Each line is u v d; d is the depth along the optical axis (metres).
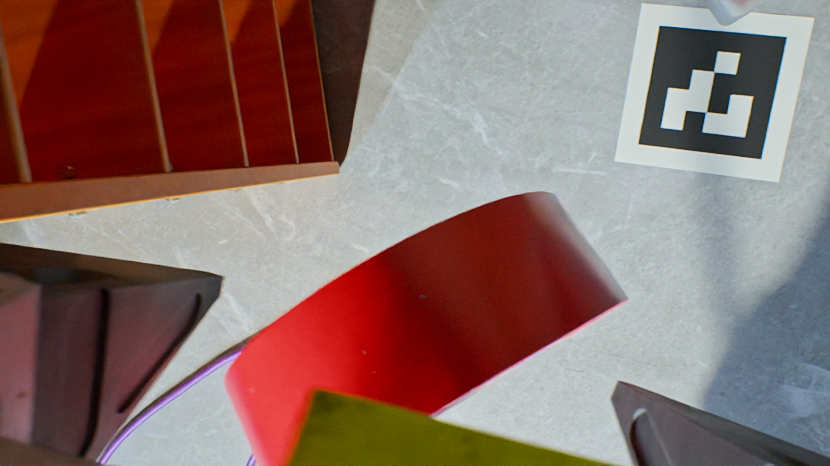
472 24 0.307
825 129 0.279
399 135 0.323
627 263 0.307
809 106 0.279
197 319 0.111
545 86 0.303
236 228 0.351
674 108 0.292
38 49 0.172
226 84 0.214
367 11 0.317
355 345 0.099
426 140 0.320
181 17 0.215
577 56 0.298
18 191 0.119
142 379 0.093
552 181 0.309
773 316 0.295
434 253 0.102
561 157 0.306
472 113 0.313
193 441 0.378
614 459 0.322
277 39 0.260
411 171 0.324
